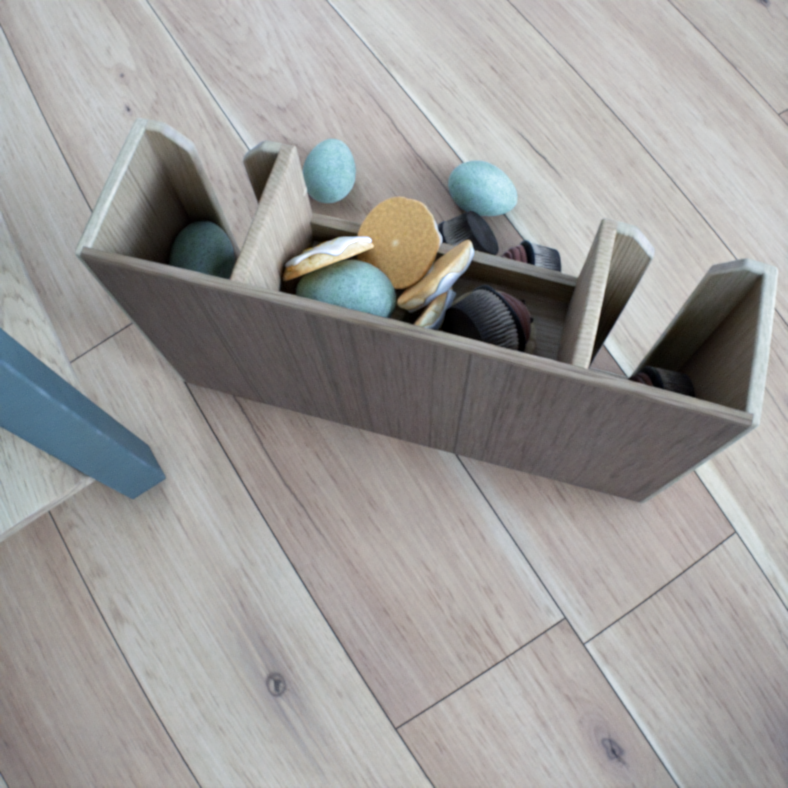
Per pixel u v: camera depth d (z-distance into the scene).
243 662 0.802
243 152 0.965
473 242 0.853
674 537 0.825
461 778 0.764
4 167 0.976
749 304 0.587
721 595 0.806
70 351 0.900
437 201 0.938
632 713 0.776
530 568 0.821
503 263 0.688
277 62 1.003
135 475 0.795
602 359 0.880
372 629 0.808
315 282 0.645
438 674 0.794
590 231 0.923
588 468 0.762
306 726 0.783
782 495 0.832
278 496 0.848
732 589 0.807
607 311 0.706
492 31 1.009
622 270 0.630
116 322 0.908
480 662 0.796
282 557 0.831
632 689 0.783
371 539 0.834
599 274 0.569
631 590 0.811
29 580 0.829
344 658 0.801
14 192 0.964
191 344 0.734
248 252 0.581
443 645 0.802
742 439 0.851
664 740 0.767
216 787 0.766
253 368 0.753
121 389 0.886
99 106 0.995
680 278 0.905
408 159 0.955
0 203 0.960
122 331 0.905
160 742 0.780
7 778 0.767
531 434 0.707
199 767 0.772
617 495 0.832
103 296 0.918
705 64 0.991
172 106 0.990
